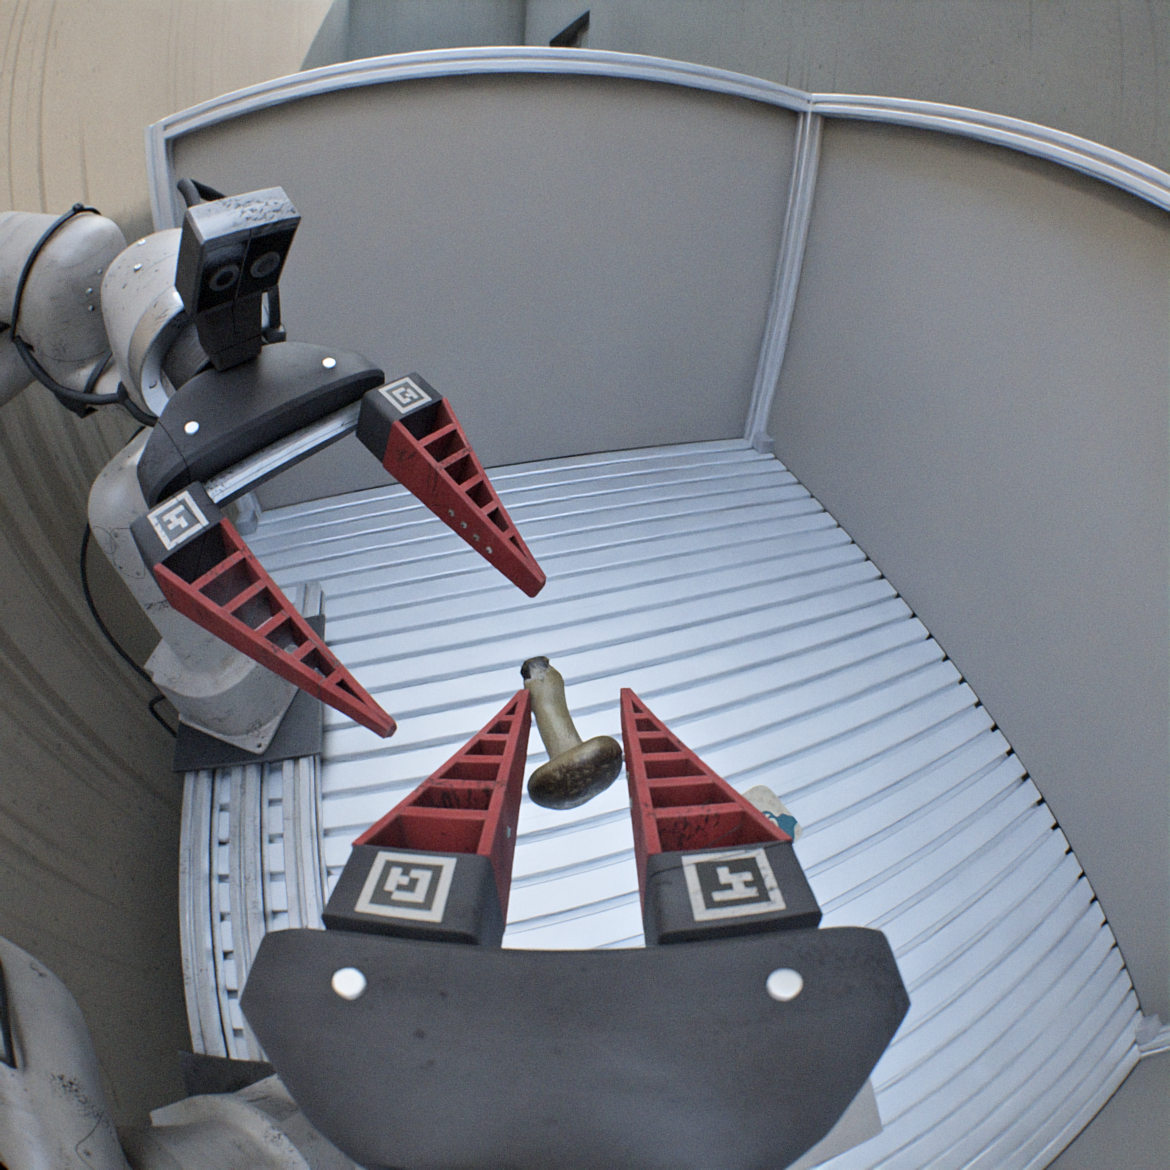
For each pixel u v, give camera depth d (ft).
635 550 2.301
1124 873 0.973
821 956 0.224
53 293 0.481
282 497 2.419
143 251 0.527
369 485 2.560
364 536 2.298
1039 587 1.433
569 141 1.693
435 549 2.253
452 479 0.708
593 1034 0.188
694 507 2.545
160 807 1.425
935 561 1.932
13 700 0.783
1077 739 1.279
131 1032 0.667
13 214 0.394
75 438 1.208
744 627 2.012
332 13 3.888
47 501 1.052
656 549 2.312
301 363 0.643
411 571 2.150
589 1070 0.167
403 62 1.201
